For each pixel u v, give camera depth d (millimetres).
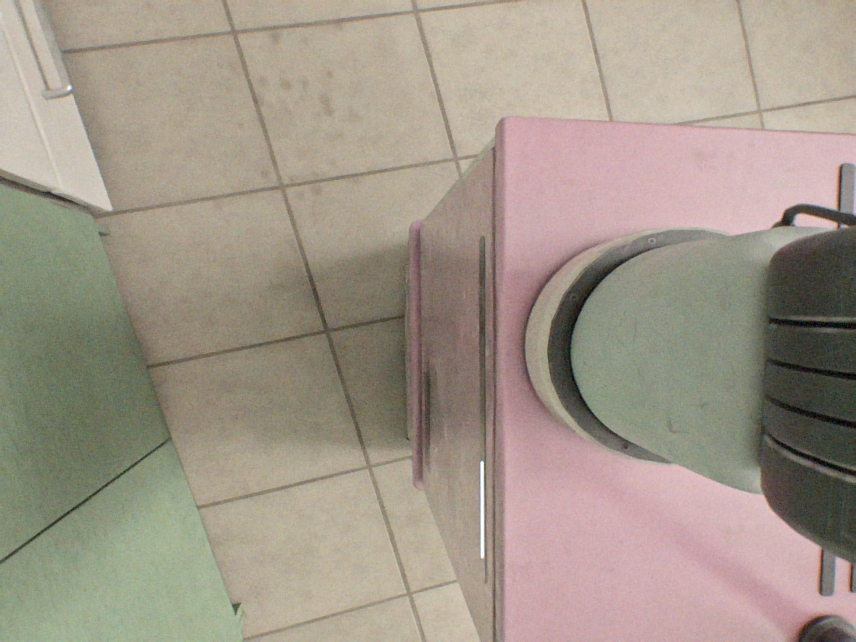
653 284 251
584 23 968
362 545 976
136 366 772
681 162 354
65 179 690
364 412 958
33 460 495
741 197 363
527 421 350
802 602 396
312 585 967
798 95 1049
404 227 944
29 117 645
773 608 392
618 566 369
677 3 994
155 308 888
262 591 953
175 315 894
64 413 565
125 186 866
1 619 407
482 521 402
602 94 984
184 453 913
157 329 891
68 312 633
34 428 510
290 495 948
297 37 891
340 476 960
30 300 565
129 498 643
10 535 441
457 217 477
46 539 481
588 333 284
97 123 852
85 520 546
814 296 159
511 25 947
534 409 350
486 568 397
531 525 356
